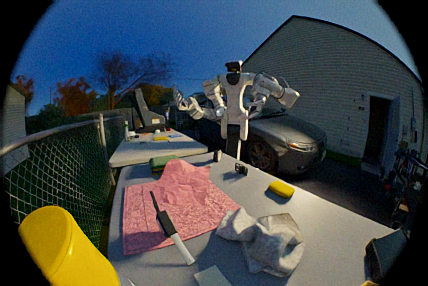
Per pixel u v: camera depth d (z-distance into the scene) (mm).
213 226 283
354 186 1267
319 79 3123
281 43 3927
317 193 1371
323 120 3335
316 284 84
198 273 159
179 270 162
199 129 4028
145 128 1664
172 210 332
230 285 134
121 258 151
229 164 686
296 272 132
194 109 864
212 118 1041
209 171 603
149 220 280
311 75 3346
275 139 1742
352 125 2438
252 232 219
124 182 452
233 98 981
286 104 709
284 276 127
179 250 192
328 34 2152
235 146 1077
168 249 208
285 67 4160
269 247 164
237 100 976
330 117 3095
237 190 450
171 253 199
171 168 555
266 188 453
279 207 342
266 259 155
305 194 384
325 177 1747
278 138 1706
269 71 4858
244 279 144
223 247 224
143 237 222
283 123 2015
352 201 983
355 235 141
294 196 384
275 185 431
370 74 1441
